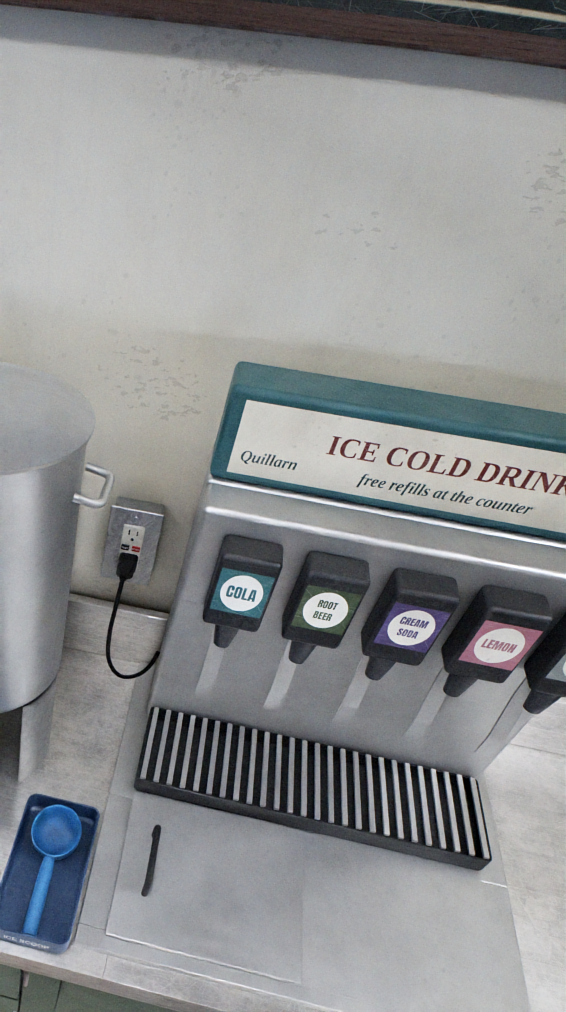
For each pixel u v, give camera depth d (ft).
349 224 2.588
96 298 2.972
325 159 2.473
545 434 2.473
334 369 2.949
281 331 2.895
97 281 2.925
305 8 2.168
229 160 2.539
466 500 2.678
